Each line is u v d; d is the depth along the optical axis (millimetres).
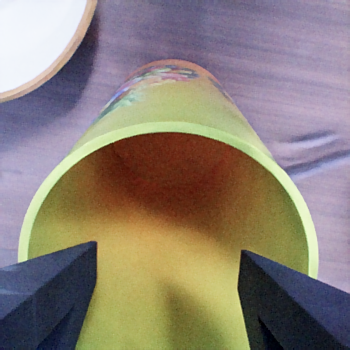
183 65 216
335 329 70
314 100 242
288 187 121
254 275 106
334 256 275
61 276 91
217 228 208
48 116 244
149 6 225
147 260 198
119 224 208
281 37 231
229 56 234
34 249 134
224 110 147
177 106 133
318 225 267
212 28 229
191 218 226
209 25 229
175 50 233
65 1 209
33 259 97
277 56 234
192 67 218
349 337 67
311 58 234
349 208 264
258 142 134
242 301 115
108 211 207
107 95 240
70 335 100
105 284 173
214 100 156
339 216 265
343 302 82
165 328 166
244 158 212
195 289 182
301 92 240
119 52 233
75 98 241
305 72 237
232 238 194
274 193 161
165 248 207
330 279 280
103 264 180
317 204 263
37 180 257
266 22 228
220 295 174
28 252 128
